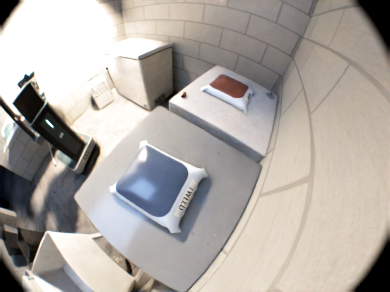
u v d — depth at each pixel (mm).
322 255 52
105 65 1530
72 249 275
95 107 1718
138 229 337
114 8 904
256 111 642
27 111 354
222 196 415
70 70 1047
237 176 454
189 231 350
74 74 1143
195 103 630
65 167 1174
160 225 353
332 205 89
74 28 682
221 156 492
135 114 1665
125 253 285
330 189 109
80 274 180
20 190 736
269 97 729
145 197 341
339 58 120
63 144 784
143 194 344
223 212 386
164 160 410
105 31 1108
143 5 892
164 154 436
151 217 336
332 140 145
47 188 965
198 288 214
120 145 486
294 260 89
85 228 871
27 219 568
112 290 216
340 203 75
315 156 187
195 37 1064
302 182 197
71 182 1097
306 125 274
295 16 382
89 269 248
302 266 67
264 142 541
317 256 58
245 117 609
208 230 354
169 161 412
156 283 508
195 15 841
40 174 1026
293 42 572
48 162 1151
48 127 586
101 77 1397
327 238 63
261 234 220
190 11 819
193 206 393
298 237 119
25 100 311
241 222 356
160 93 1607
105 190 389
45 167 1102
